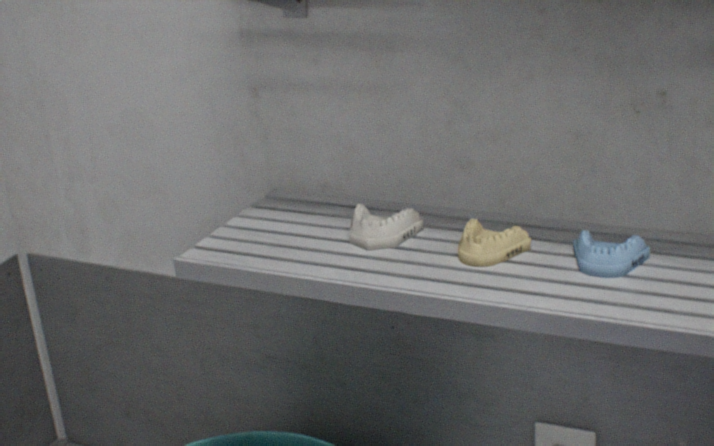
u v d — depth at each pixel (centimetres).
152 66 133.0
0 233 151.9
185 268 113.9
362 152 124.4
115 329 152.0
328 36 120.8
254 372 143.5
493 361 126.5
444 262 107.9
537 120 113.7
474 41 113.5
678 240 107.8
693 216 109.9
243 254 114.3
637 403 120.2
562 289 100.6
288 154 129.0
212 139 133.0
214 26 126.9
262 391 144.1
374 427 138.0
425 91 118.1
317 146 126.8
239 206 135.0
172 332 147.3
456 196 121.2
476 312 100.3
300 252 112.8
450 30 114.2
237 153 132.2
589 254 102.5
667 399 118.3
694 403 117.1
